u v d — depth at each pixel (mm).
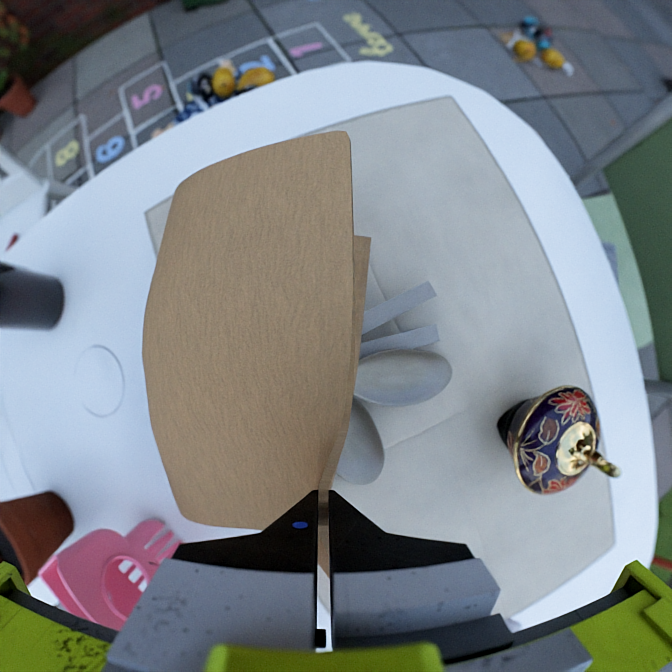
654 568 902
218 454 141
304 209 117
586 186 944
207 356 129
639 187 230
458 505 211
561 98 955
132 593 162
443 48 958
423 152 217
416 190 217
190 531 212
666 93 964
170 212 146
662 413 923
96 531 149
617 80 963
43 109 960
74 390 215
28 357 216
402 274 215
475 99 220
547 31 900
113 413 214
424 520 211
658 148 184
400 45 959
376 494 212
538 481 155
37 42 760
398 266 215
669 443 920
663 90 965
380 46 958
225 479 145
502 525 211
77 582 109
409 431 213
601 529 210
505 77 955
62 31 798
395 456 212
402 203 216
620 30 976
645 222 240
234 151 219
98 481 213
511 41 949
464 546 64
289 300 116
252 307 121
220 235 126
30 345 216
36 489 212
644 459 213
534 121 950
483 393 213
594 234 217
